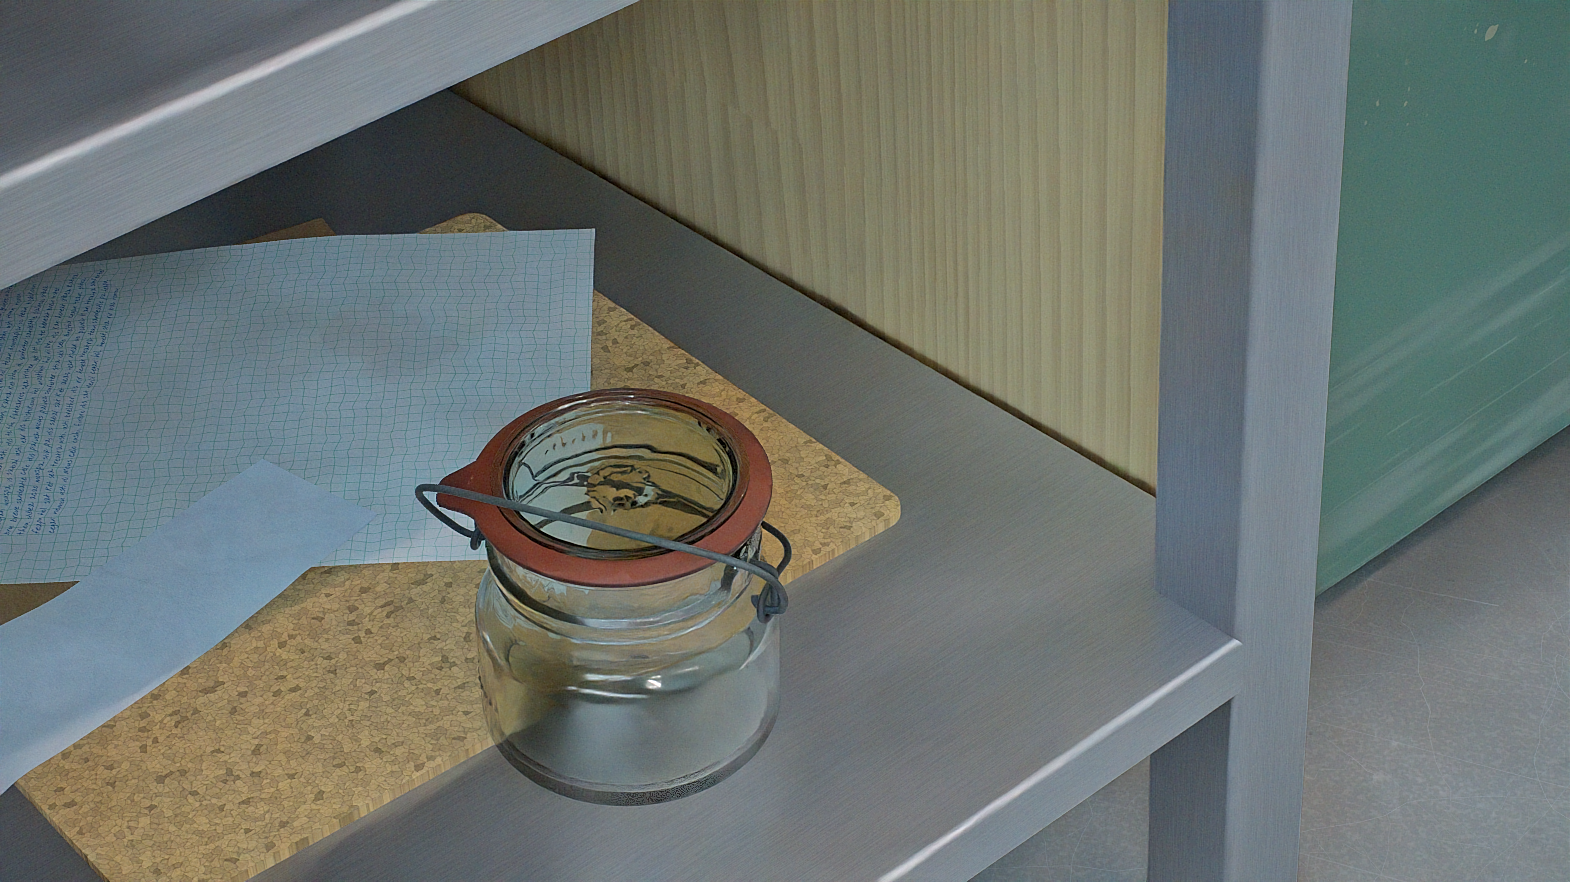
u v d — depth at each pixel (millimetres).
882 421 1134
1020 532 1077
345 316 1191
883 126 1171
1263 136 911
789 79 1205
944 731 995
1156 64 1038
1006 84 1104
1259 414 973
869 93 1169
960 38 1112
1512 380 1200
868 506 1086
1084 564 1060
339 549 1074
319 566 1072
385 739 999
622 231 1248
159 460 1121
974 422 1130
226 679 1027
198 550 1076
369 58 669
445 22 679
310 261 1225
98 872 959
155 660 1035
